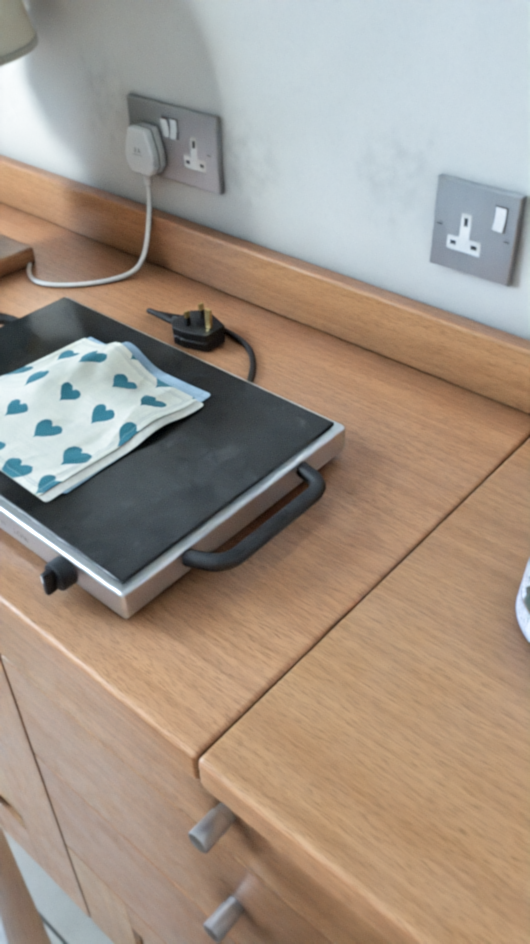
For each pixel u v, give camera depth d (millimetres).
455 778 539
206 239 1021
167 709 584
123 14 960
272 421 771
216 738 568
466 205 784
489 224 778
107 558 641
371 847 506
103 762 778
